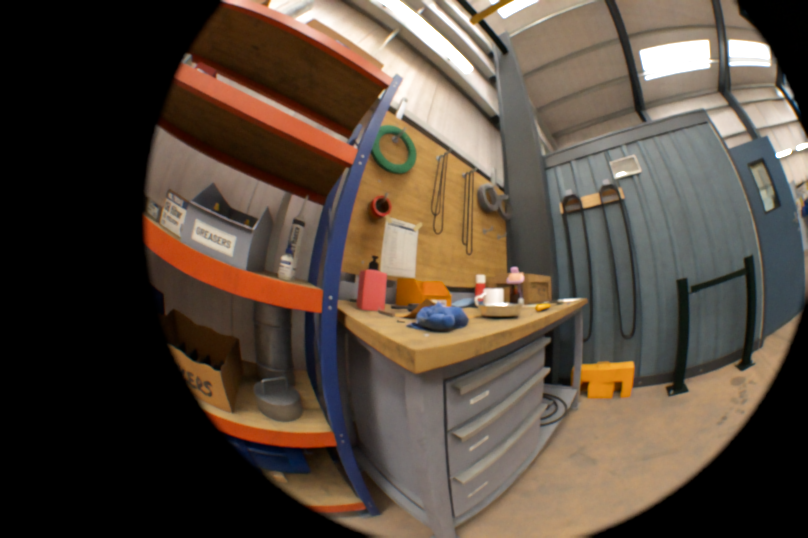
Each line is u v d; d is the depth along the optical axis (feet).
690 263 3.379
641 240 4.548
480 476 0.706
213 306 0.860
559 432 2.292
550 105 20.394
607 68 14.738
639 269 4.350
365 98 2.309
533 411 1.544
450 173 4.768
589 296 5.055
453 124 6.818
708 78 9.187
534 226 6.452
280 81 1.543
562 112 21.294
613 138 5.789
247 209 1.745
